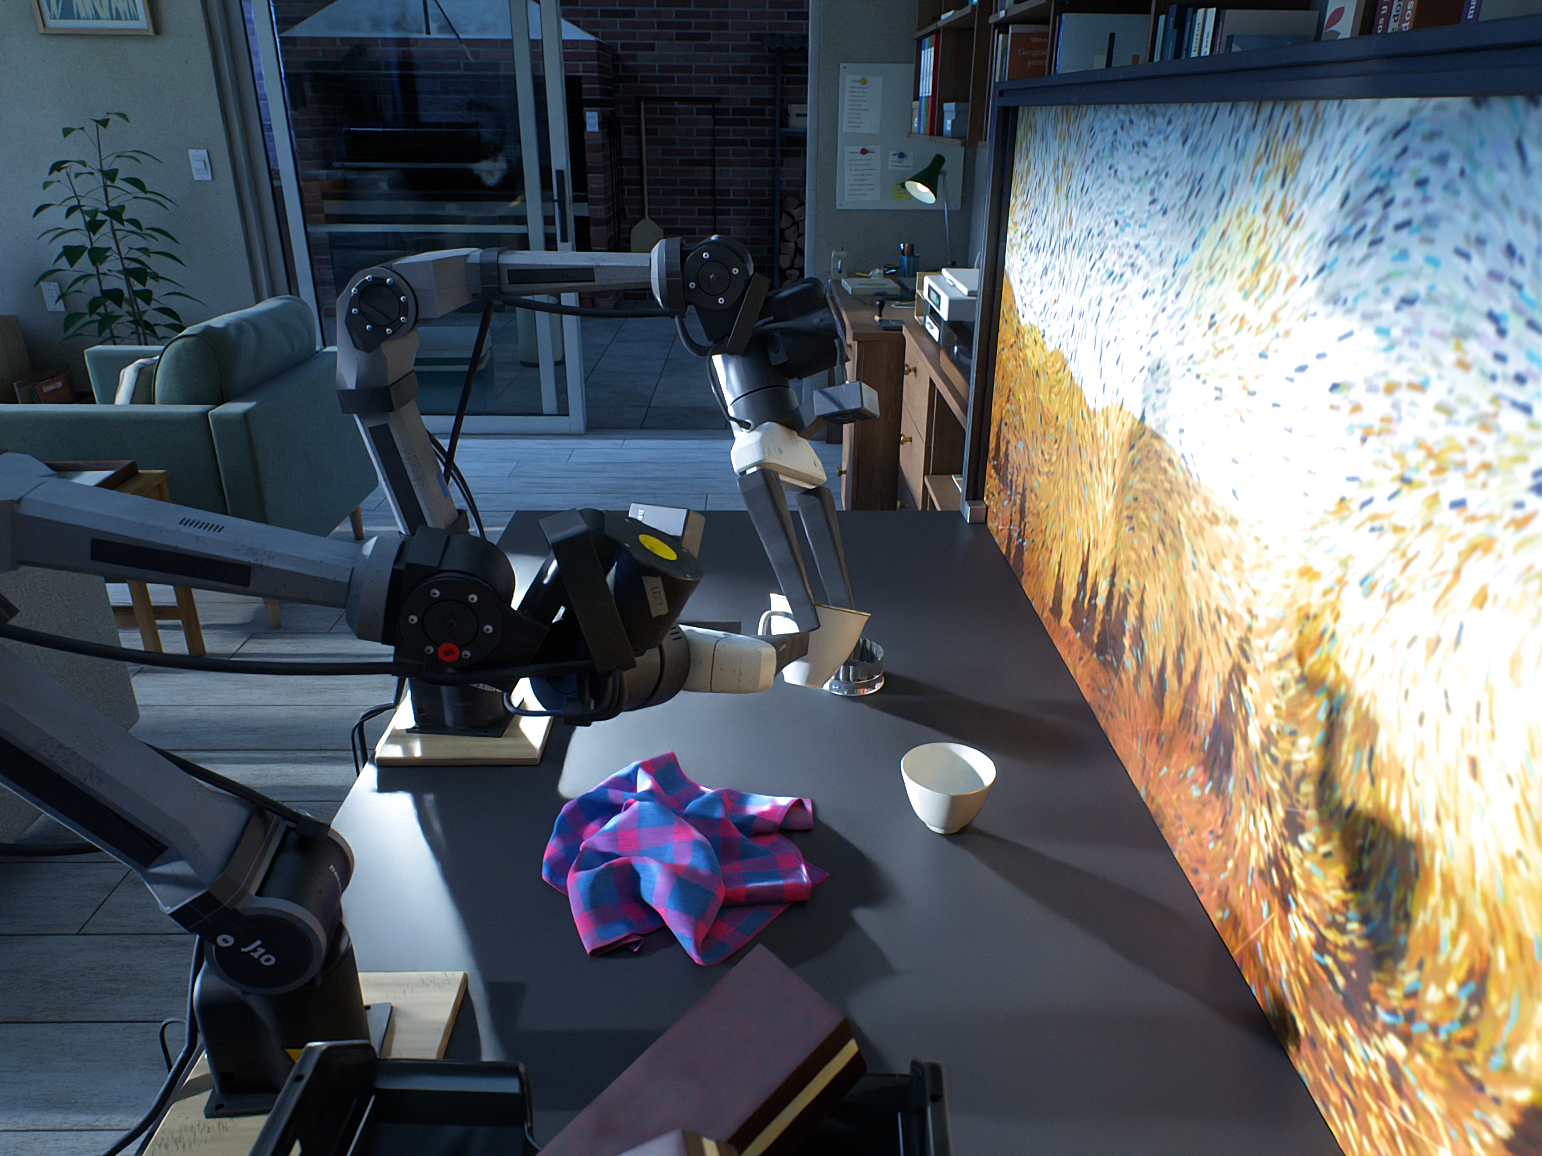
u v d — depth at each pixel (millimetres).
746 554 1502
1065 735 1072
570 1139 399
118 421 2770
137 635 3042
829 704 1124
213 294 4610
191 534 527
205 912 581
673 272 864
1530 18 446
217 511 2873
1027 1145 645
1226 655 801
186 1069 690
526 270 878
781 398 886
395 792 972
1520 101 494
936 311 3151
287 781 2390
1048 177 1280
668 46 7741
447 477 1000
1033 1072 694
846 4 4211
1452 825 542
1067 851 903
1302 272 690
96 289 4593
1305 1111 669
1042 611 1309
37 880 2077
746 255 890
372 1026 705
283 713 2658
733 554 1502
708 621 787
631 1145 392
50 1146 1547
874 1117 456
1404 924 583
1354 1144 631
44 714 561
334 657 2932
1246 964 769
